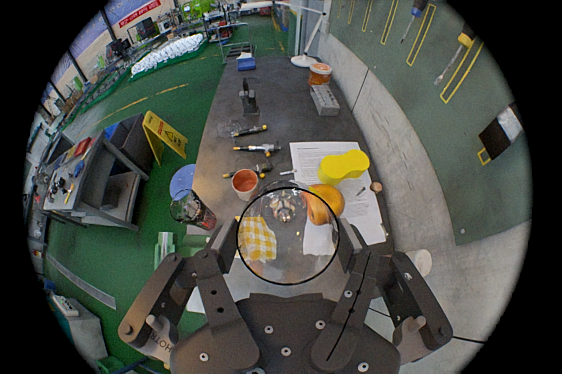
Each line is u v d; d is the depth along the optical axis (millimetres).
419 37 196
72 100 3402
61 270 909
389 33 296
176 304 64
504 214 97
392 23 256
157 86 2431
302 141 648
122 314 928
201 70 2505
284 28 3556
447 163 254
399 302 56
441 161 274
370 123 614
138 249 1239
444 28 105
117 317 896
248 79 851
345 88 775
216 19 6004
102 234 1264
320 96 698
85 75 5278
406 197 444
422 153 354
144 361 681
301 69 905
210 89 2161
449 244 256
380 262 76
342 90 817
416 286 51
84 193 686
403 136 426
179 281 76
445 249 268
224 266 94
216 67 2506
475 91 120
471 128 164
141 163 1384
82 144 752
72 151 713
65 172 653
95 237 1238
